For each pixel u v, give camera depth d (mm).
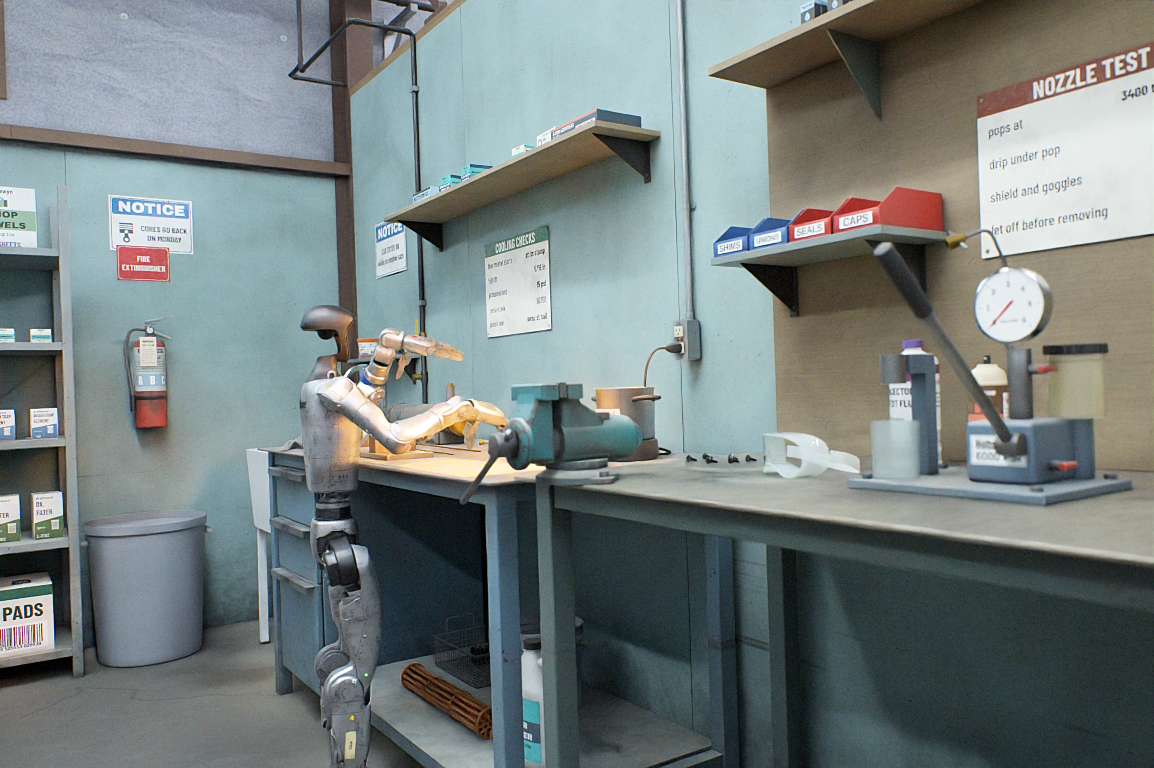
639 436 1625
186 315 4192
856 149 1877
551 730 1676
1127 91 1432
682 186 2336
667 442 2452
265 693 3262
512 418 1541
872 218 1613
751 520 1239
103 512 3982
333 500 2296
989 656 1682
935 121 1722
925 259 1744
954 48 1684
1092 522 972
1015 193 1590
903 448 1610
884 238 1656
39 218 3865
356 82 4432
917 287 1066
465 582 3148
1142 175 1417
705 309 2309
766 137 2116
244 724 2959
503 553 1841
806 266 1998
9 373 3793
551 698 1673
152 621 3651
